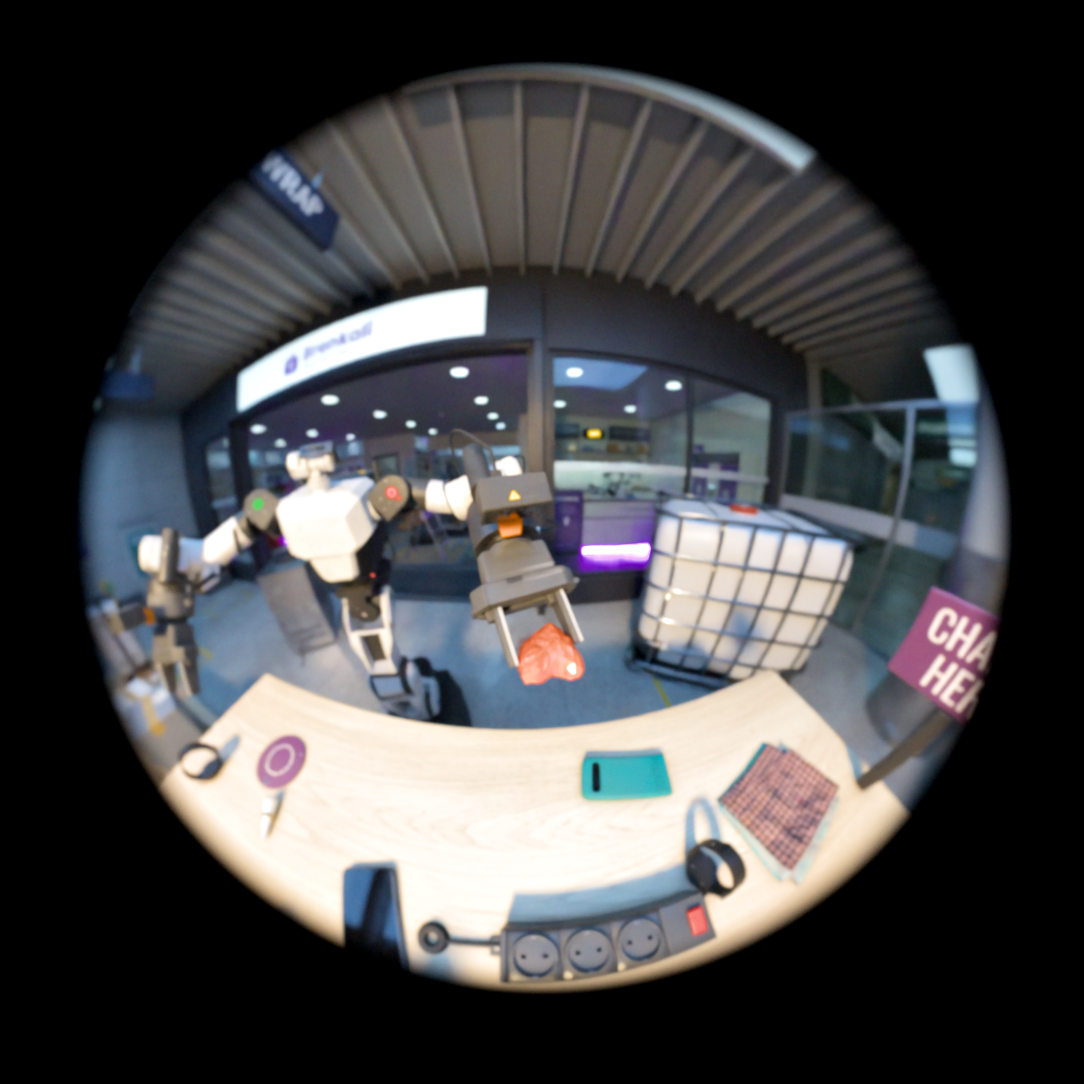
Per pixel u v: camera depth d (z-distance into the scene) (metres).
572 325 1.476
